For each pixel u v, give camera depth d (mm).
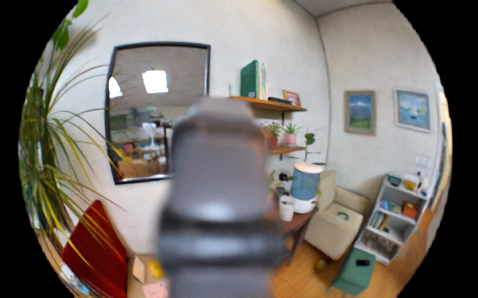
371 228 706
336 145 1386
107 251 316
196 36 566
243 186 56
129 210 575
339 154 1354
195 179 53
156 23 423
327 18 881
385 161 774
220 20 592
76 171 364
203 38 588
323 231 893
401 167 570
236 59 718
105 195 487
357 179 1119
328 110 1384
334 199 1319
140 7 308
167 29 472
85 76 299
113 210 518
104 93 407
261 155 67
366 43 608
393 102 586
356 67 889
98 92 383
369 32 474
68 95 252
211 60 650
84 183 401
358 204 999
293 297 542
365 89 881
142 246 630
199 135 65
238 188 55
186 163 56
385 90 642
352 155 1184
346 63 991
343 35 834
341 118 1270
